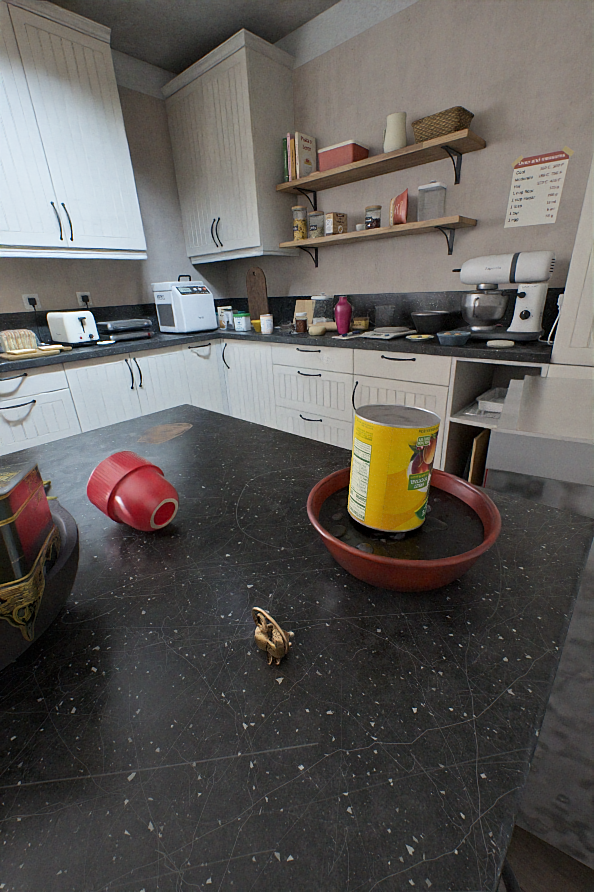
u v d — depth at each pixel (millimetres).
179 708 257
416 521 346
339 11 2014
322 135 2284
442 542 335
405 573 298
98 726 249
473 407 1746
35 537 270
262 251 2433
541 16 1529
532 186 1708
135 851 193
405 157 1848
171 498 436
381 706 252
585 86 1507
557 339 1332
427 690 261
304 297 2733
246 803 208
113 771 225
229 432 752
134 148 2488
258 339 2320
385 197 2151
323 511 390
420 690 261
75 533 326
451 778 214
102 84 1980
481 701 252
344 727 241
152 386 2313
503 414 801
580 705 641
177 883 182
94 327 2183
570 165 1605
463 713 246
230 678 275
